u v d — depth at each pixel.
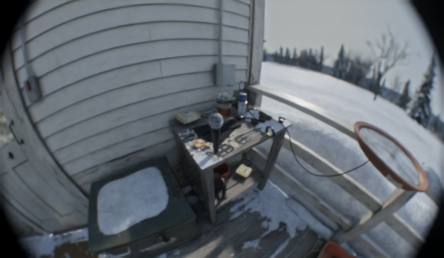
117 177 0.598
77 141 0.470
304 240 0.714
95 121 0.509
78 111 0.421
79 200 0.540
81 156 0.504
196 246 0.747
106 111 0.526
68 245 0.382
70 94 0.359
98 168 0.611
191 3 0.485
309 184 0.935
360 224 0.413
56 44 0.199
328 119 0.550
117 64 0.460
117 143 0.647
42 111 0.262
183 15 0.508
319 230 0.729
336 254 0.494
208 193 0.603
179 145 0.888
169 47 0.574
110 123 0.568
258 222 0.917
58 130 0.361
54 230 0.380
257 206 1.048
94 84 0.430
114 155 0.654
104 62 0.415
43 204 0.313
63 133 0.393
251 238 0.803
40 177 0.304
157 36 0.504
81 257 0.370
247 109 0.926
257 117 0.821
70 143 0.435
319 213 0.819
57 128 0.355
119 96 0.543
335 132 0.941
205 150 0.550
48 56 0.195
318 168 0.711
